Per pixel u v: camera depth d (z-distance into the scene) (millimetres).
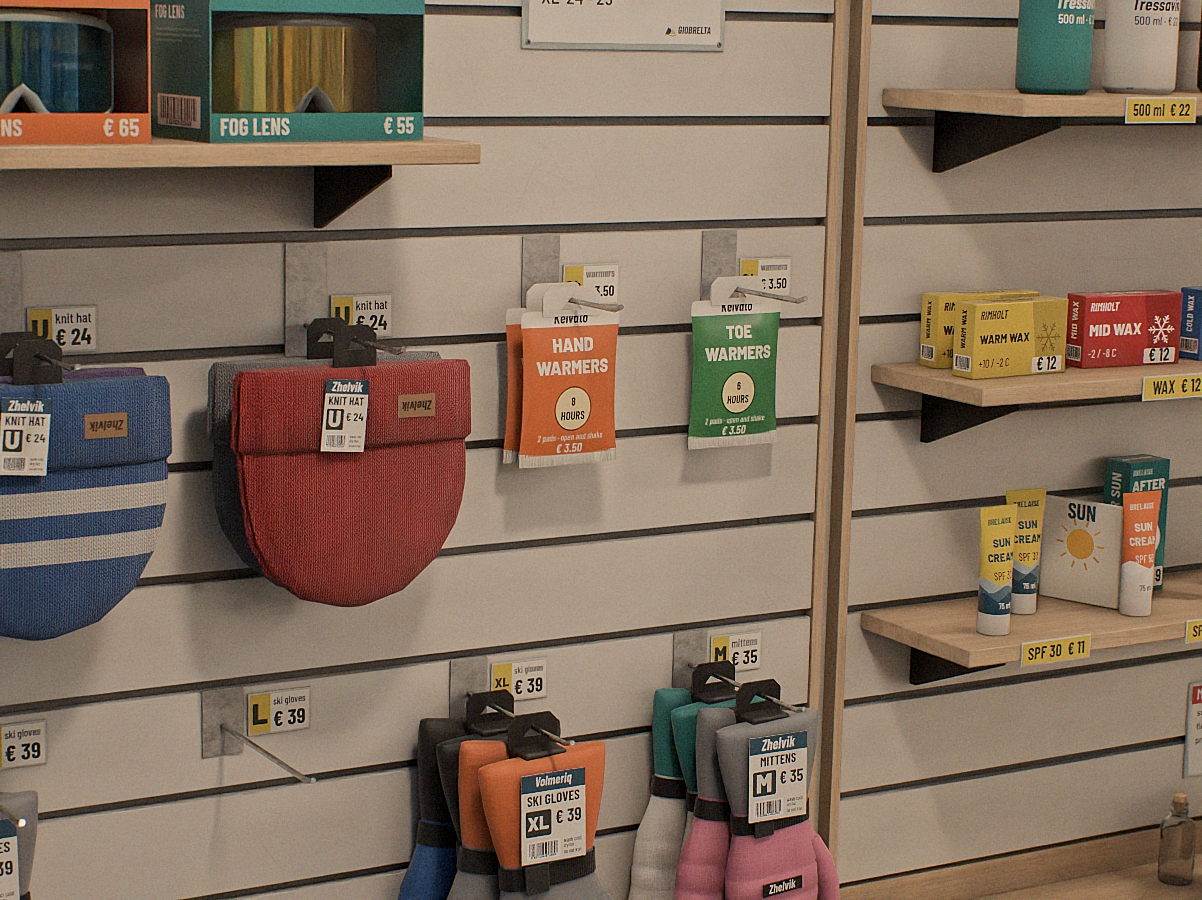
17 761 2205
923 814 2743
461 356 2367
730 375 2472
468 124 2345
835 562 2635
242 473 2157
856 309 2586
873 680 2678
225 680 2309
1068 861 2862
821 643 2660
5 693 2193
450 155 2126
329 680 2351
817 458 2595
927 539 2685
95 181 2161
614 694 2514
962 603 2701
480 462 2395
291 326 2272
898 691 2698
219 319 2239
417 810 2421
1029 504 2652
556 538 2464
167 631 2261
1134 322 2631
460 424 2247
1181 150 2780
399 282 2322
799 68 2508
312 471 2177
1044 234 2700
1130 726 2879
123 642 2241
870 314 2600
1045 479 2755
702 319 2453
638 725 2535
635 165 2430
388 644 2376
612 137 2412
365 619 2360
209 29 2023
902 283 2615
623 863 2552
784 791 2439
